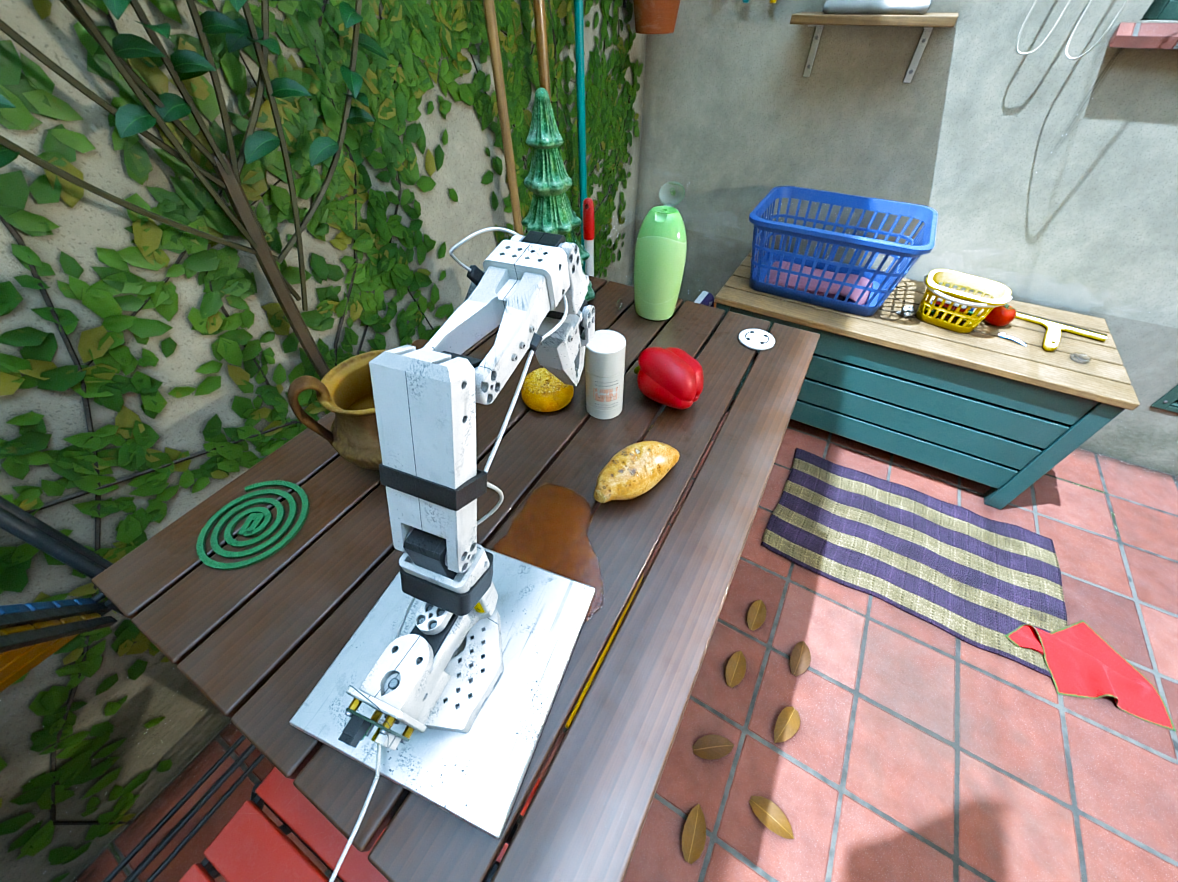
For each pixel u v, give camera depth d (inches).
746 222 61.34
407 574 11.84
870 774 34.46
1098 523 50.04
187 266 23.79
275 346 29.45
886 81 45.54
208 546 17.49
